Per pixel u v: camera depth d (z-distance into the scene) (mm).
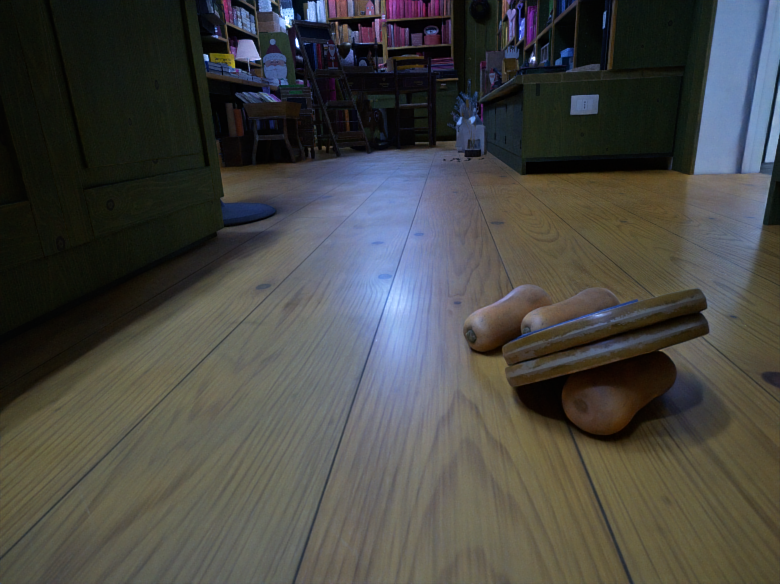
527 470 393
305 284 885
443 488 378
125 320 752
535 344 416
